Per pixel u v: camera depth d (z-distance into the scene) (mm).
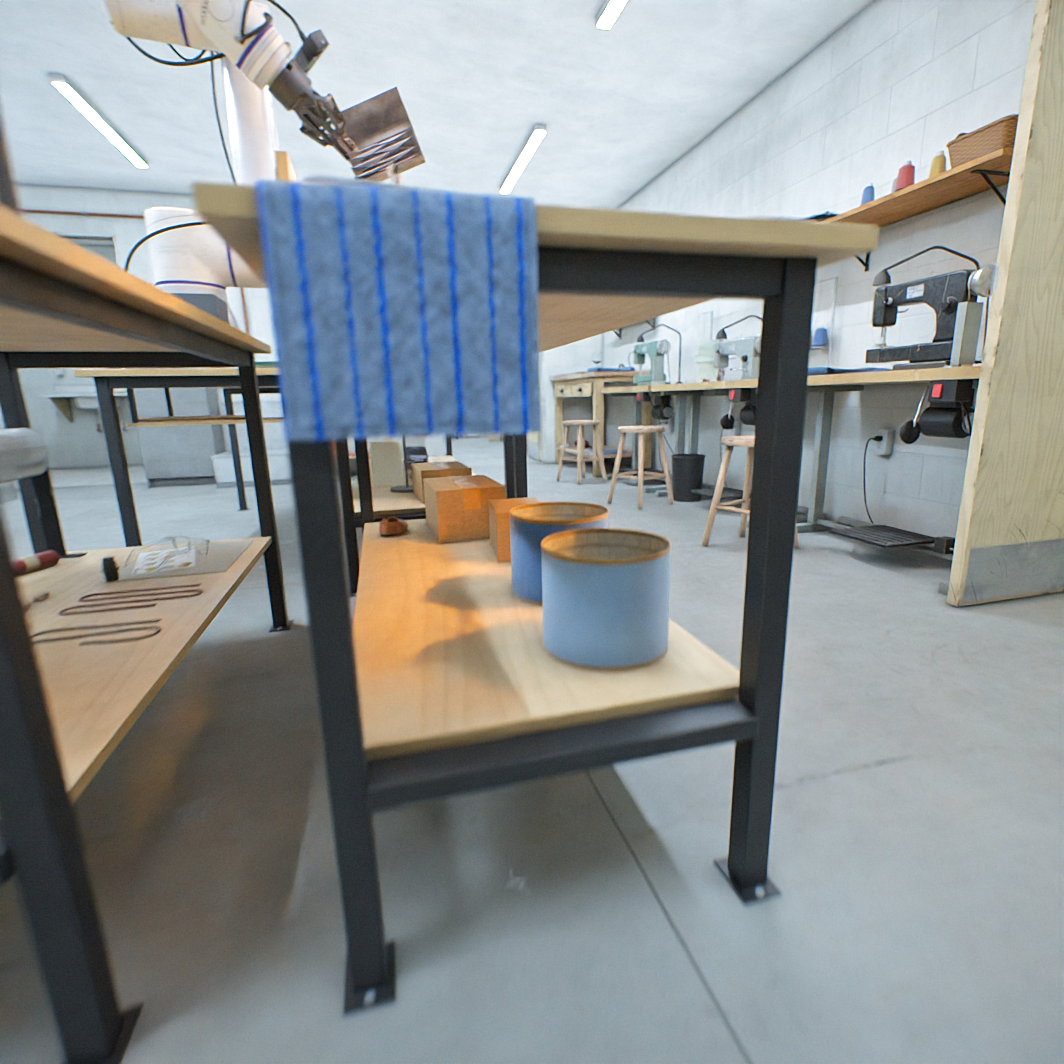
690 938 756
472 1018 664
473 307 508
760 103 3473
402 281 489
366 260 479
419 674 849
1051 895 809
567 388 5574
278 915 803
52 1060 632
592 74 3228
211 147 4040
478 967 723
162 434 4961
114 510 3985
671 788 1045
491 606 1121
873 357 2394
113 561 1329
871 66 2714
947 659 1521
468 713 740
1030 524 1874
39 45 2871
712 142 3973
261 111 1516
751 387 3005
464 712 743
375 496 2454
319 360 485
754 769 780
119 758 1170
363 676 846
